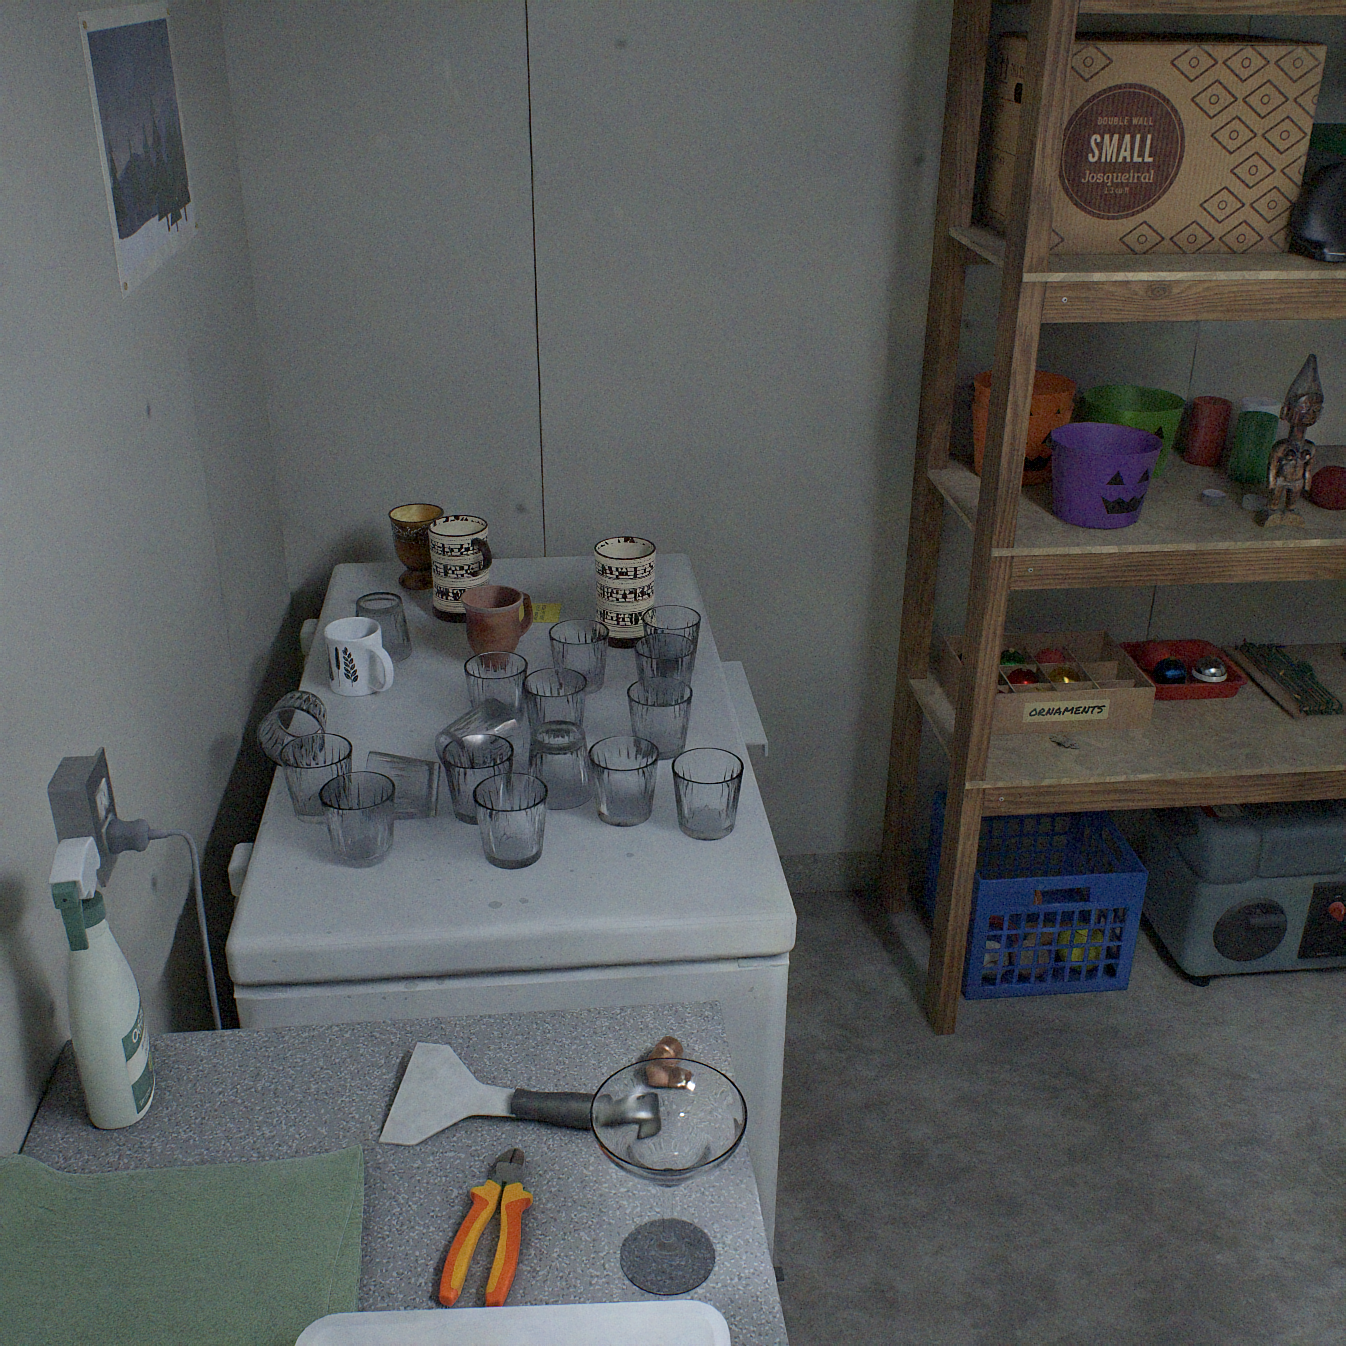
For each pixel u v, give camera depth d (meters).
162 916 1.711
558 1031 1.361
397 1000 1.627
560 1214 1.163
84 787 1.326
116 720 1.556
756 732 2.051
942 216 2.463
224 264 2.212
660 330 2.547
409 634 2.293
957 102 2.354
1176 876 2.824
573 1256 1.125
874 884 3.134
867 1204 2.342
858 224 2.502
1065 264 2.144
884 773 3.009
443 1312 1.007
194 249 2.012
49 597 1.355
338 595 2.429
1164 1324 2.139
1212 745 2.584
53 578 1.369
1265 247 2.234
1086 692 2.591
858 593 2.818
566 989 1.645
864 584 2.811
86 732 1.451
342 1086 1.292
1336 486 2.421
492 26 2.301
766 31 2.348
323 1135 1.238
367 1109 1.267
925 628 2.764
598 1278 1.107
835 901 3.095
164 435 1.808
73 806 1.338
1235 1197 2.361
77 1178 1.166
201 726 1.947
